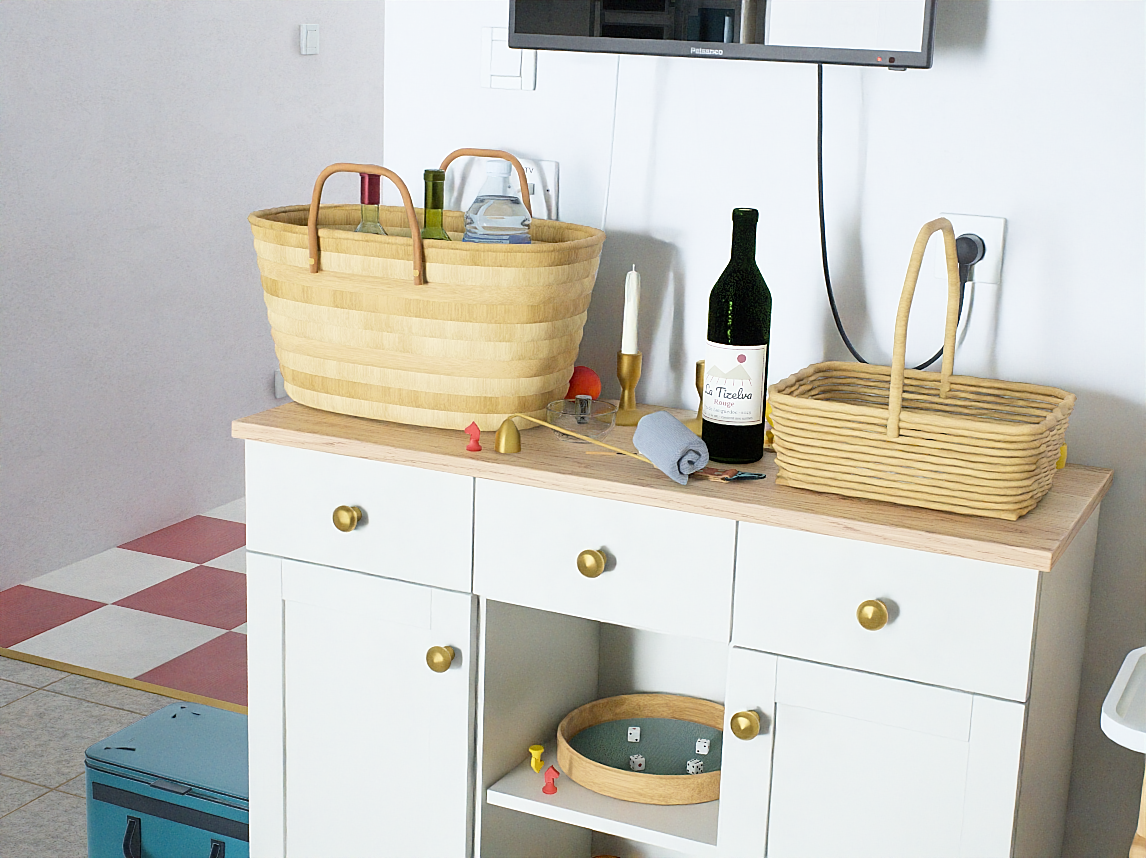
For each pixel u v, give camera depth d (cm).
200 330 460.4
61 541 422.1
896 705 190.0
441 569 212.2
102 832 257.3
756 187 226.5
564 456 208.8
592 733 235.5
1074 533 189.9
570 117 235.9
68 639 377.6
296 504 219.7
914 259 188.8
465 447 211.3
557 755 227.5
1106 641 218.5
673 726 238.8
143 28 424.2
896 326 187.3
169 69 435.0
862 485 194.1
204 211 455.2
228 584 416.1
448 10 240.6
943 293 218.6
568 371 223.0
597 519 201.4
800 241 225.4
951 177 215.3
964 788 189.2
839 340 225.7
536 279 210.4
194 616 394.1
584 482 200.0
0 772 313.1
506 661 220.2
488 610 213.6
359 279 215.4
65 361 414.9
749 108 224.7
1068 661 207.2
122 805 254.3
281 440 217.4
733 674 197.8
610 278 238.1
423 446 211.1
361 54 512.1
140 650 372.8
